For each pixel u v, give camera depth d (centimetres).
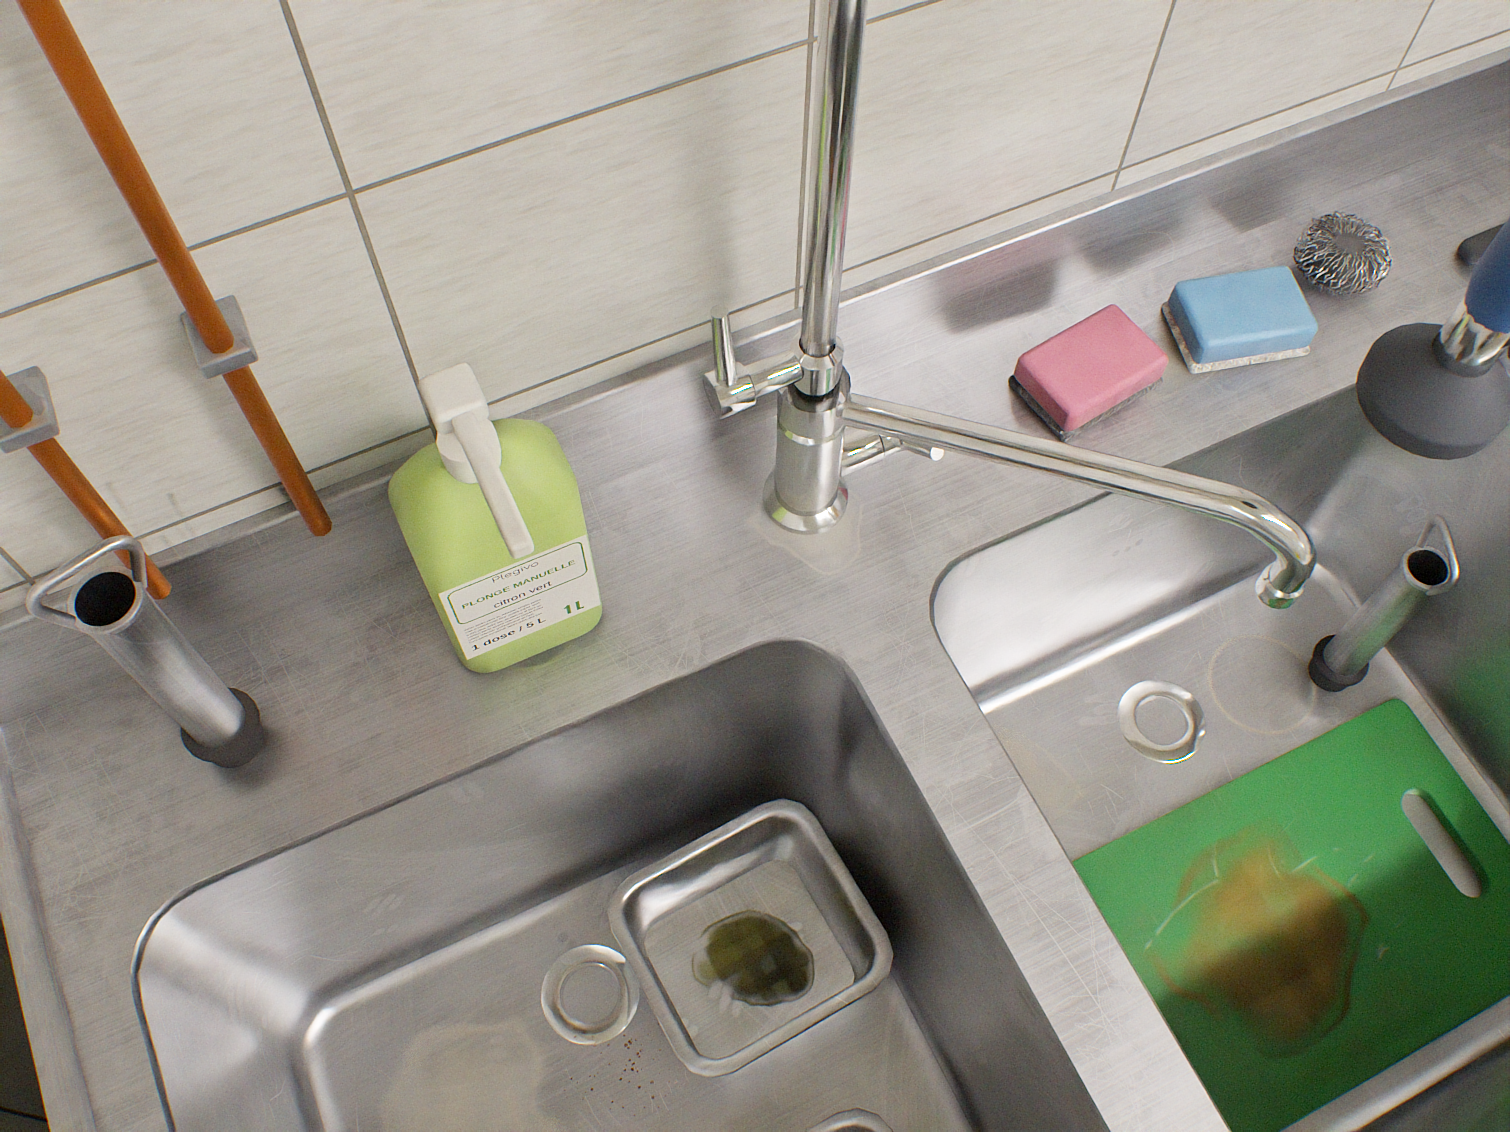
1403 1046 102.6
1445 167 109.4
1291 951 106.1
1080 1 76.5
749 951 107.4
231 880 82.0
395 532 87.9
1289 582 76.1
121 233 60.5
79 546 76.7
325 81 58.8
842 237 69.6
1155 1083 75.6
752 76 70.1
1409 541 112.8
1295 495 112.4
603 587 90.5
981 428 78.8
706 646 88.5
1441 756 114.0
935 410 97.4
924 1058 103.5
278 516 81.5
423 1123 101.3
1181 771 114.9
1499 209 107.2
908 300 92.4
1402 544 113.8
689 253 79.7
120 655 69.5
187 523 79.4
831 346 77.6
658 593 90.3
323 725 85.7
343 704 86.4
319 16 56.1
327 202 64.5
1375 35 92.7
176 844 82.0
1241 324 97.1
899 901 97.8
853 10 56.6
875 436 89.9
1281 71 91.3
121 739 85.2
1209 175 96.3
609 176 71.6
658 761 97.0
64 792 83.5
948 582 93.2
